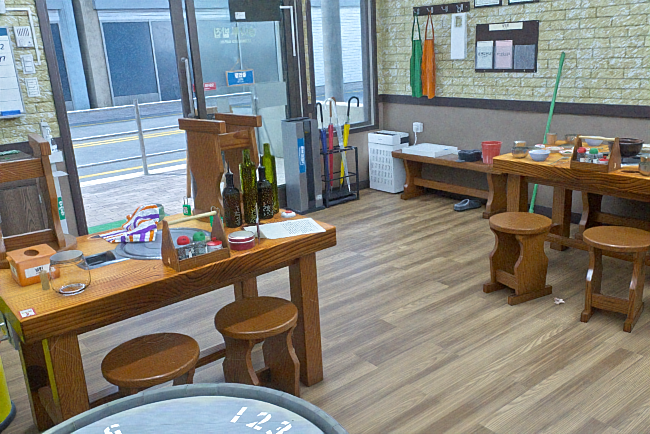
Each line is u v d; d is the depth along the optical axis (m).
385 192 5.825
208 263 2.133
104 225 5.237
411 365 2.766
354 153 5.845
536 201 4.830
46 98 4.040
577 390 2.518
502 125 4.921
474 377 2.646
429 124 5.533
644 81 4.002
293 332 2.630
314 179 5.252
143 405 1.040
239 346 2.302
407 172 5.502
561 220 4.000
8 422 2.500
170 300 2.163
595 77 4.247
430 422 2.359
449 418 2.377
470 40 4.986
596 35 4.179
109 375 1.986
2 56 3.827
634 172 3.072
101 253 2.297
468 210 5.090
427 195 5.632
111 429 0.980
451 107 5.290
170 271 2.081
